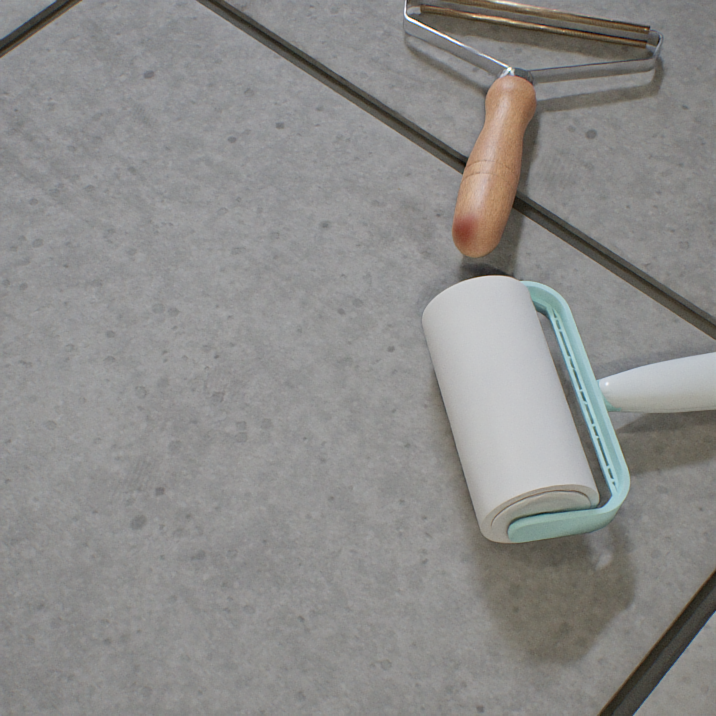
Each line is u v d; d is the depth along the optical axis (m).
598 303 0.596
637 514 0.540
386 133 0.652
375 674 0.506
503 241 0.616
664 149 0.645
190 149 0.648
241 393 0.574
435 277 0.605
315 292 0.602
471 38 0.687
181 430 0.564
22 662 0.510
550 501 0.504
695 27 0.689
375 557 0.532
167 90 0.669
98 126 0.657
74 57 0.683
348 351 0.584
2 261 0.613
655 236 0.617
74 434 0.564
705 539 0.534
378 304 0.598
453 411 0.531
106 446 0.560
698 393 0.547
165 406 0.571
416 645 0.512
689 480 0.548
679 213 0.624
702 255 0.610
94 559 0.533
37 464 0.556
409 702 0.500
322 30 0.691
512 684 0.503
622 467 0.521
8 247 0.618
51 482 0.552
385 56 0.681
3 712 0.500
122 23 0.695
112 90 0.670
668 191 0.631
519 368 0.522
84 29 0.693
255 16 0.698
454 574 0.527
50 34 0.692
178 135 0.653
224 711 0.499
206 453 0.558
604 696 0.501
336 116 0.659
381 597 0.523
